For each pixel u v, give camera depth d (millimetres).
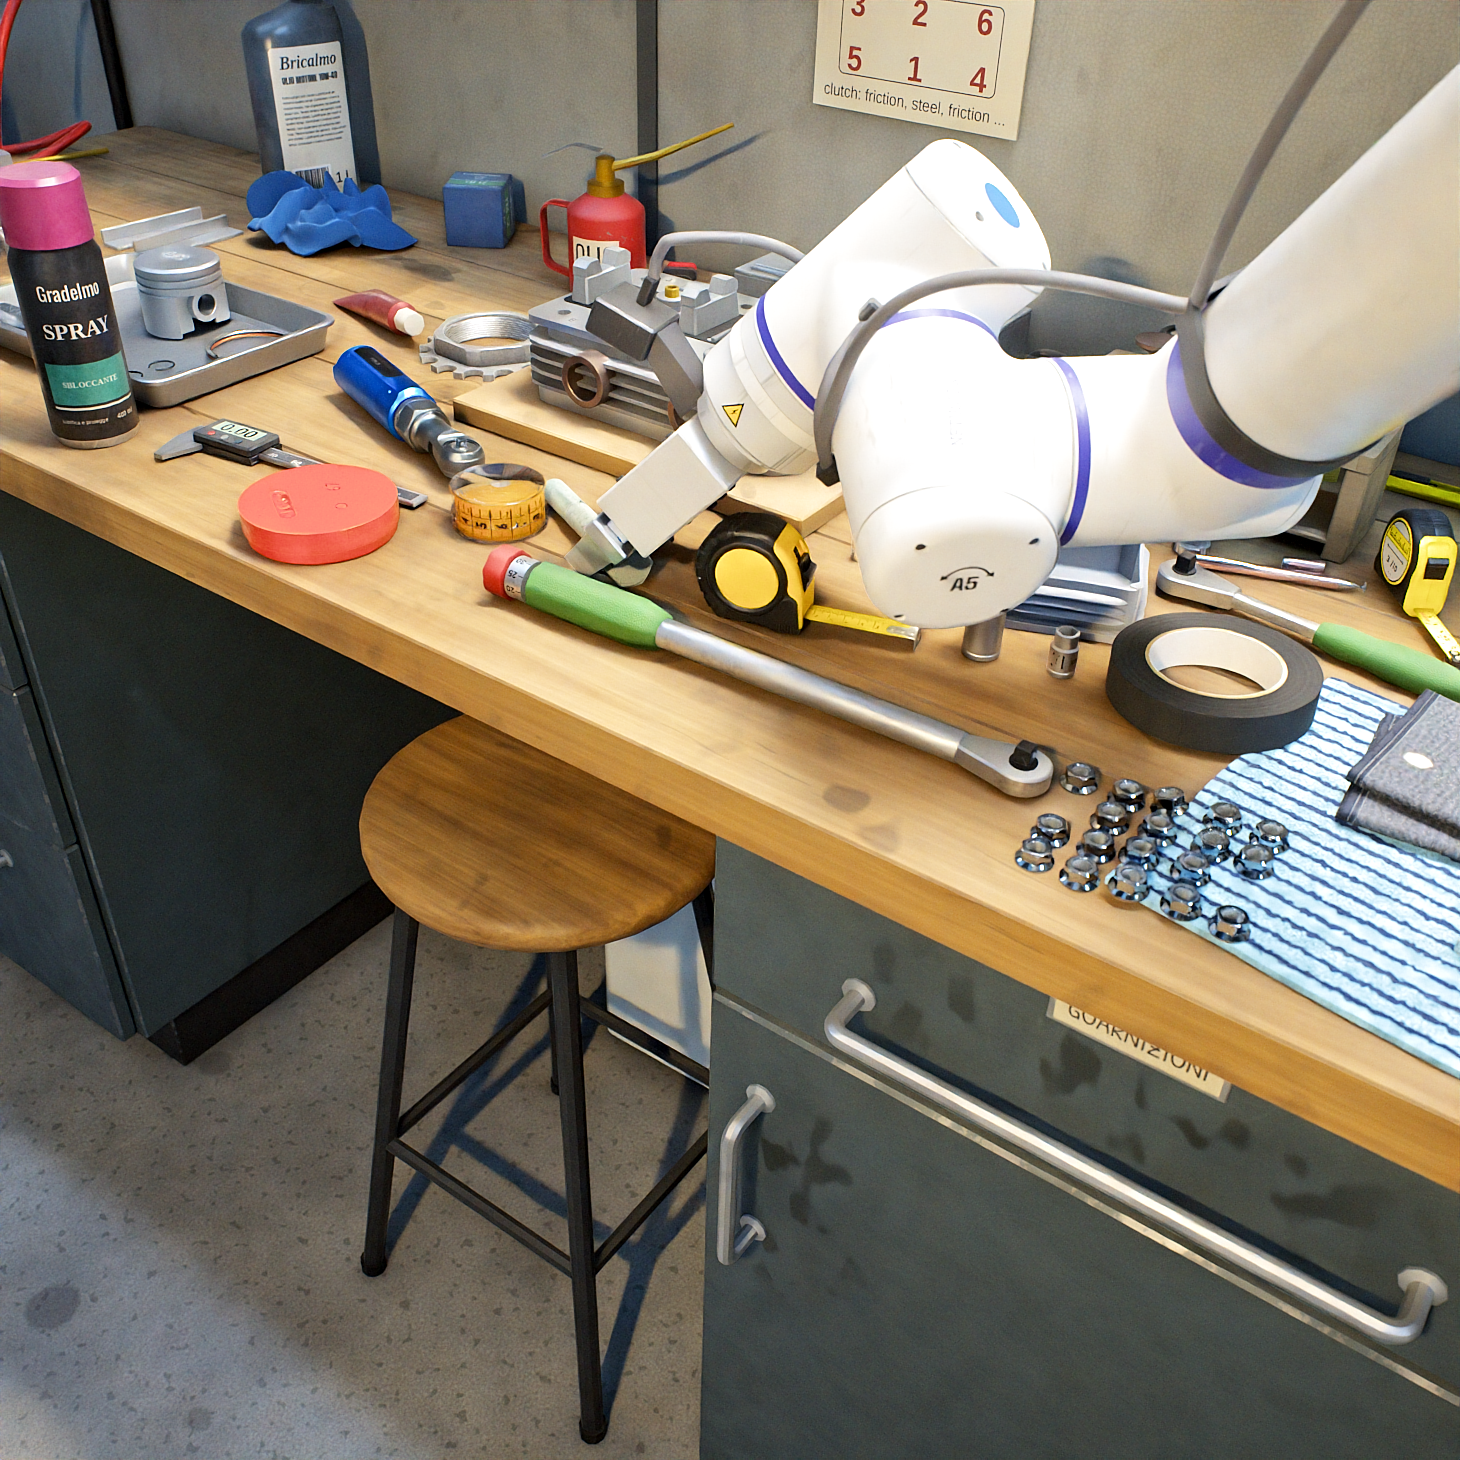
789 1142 959
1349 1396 763
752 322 832
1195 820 769
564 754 864
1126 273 1254
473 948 1948
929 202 746
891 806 779
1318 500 1063
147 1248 1562
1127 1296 830
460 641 902
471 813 1205
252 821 1685
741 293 1313
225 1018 1794
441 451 1059
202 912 1672
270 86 1522
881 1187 922
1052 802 786
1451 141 477
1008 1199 853
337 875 1846
